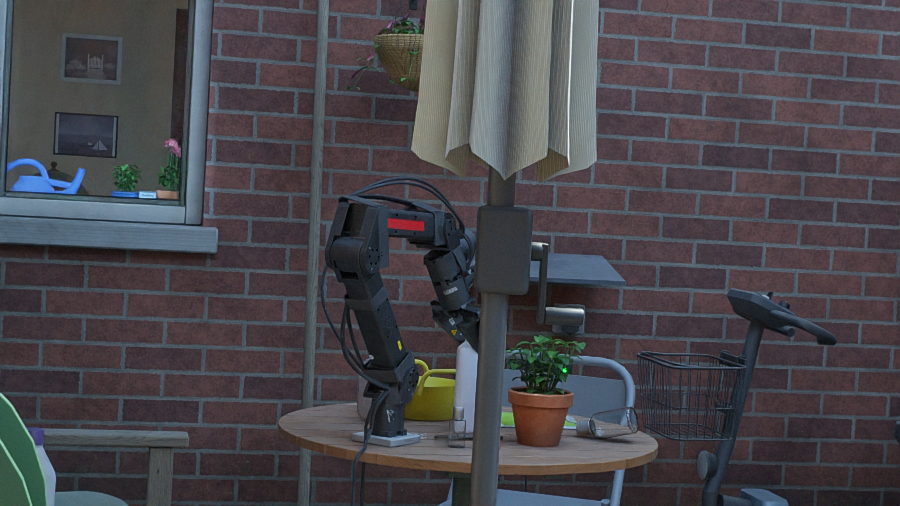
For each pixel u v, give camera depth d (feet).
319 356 15.313
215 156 15.003
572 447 9.584
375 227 8.921
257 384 15.203
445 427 10.070
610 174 15.819
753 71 16.071
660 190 15.936
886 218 16.462
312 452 15.350
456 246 9.685
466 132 6.973
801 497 16.436
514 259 7.211
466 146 7.164
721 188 16.069
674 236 15.994
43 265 14.731
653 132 15.887
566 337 15.817
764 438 16.315
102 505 10.232
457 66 6.945
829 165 16.298
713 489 14.649
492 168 7.250
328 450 9.170
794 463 16.399
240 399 15.178
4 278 14.666
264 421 15.237
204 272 15.041
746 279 16.179
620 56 15.773
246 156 15.063
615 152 15.817
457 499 9.989
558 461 9.068
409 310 15.471
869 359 16.509
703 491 14.686
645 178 15.897
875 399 16.548
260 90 15.056
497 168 7.016
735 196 16.105
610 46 15.746
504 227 7.203
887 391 16.571
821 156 16.275
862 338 16.480
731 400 14.695
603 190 15.813
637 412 16.015
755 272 16.195
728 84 16.024
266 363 15.210
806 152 16.238
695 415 15.107
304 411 10.398
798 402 16.371
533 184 15.660
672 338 16.049
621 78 15.788
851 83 16.299
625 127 15.824
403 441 9.303
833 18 16.219
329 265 9.018
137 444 10.949
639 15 15.790
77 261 14.793
